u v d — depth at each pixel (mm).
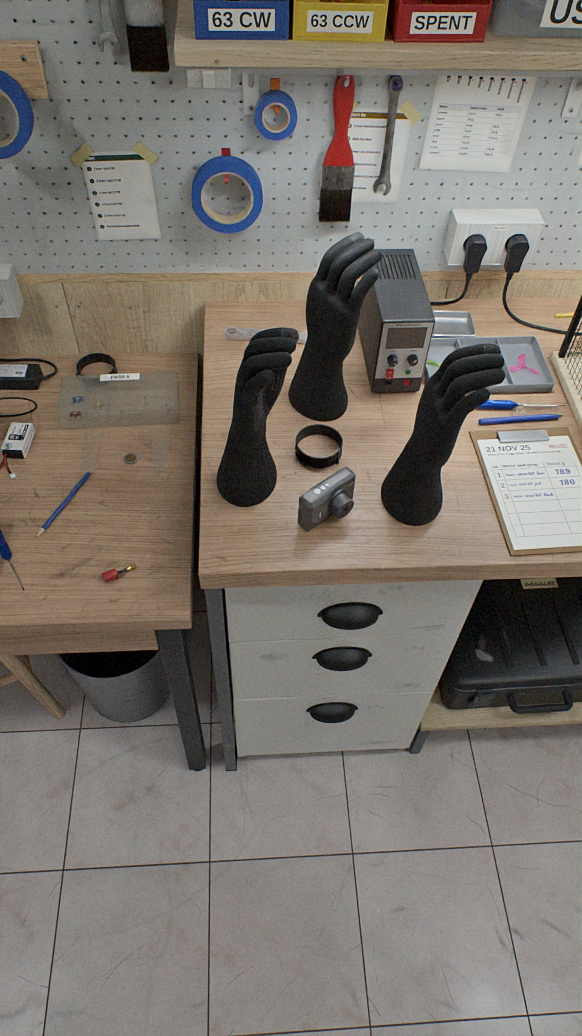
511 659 1505
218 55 820
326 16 816
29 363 1404
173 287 1321
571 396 1191
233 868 1552
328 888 1534
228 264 1291
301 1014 1399
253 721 1475
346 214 1201
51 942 1458
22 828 1587
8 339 1390
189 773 1670
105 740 1711
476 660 1500
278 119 1101
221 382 1213
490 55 837
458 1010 1411
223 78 843
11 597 1088
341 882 1542
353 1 905
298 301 1354
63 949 1451
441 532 1038
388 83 1061
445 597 1129
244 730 1510
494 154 1160
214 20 811
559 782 1685
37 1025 1375
